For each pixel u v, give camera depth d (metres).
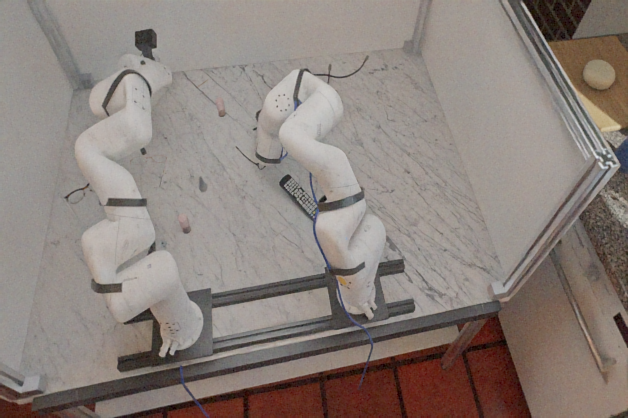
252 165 1.590
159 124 1.663
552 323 1.591
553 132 1.111
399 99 1.798
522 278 1.294
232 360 1.245
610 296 1.294
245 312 1.314
